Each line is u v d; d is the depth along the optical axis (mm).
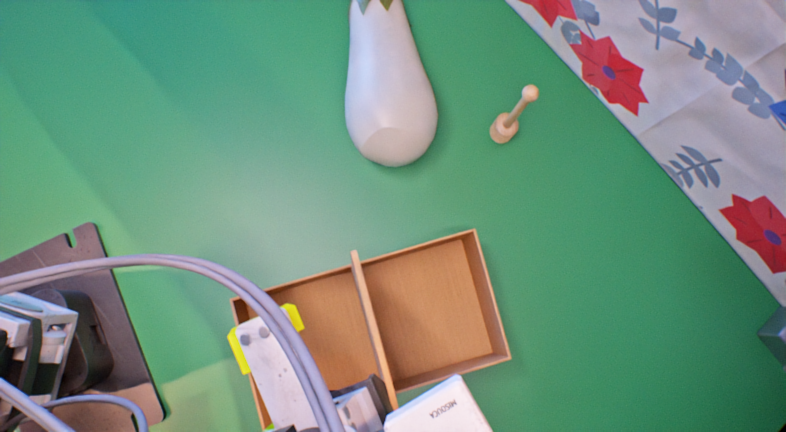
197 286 569
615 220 573
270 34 591
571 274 568
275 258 571
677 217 573
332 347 561
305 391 248
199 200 576
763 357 559
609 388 558
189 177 578
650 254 569
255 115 584
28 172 580
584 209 574
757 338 561
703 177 532
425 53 589
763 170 457
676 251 570
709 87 445
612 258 569
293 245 572
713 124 471
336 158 579
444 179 577
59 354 434
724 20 387
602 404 556
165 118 584
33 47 592
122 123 584
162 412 548
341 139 581
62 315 467
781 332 527
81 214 575
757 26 367
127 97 586
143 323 565
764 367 558
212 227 574
